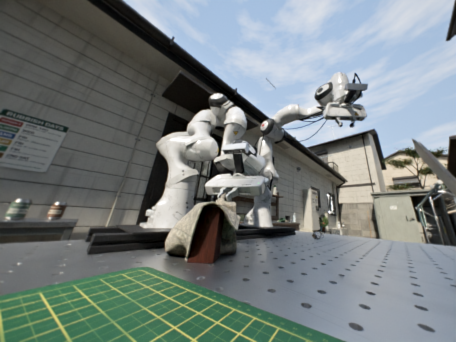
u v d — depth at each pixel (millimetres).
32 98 1174
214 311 156
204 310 156
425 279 287
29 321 130
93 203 1312
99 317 139
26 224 803
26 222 804
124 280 215
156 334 123
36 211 1100
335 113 737
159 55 1684
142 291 188
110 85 1541
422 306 191
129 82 1668
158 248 432
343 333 138
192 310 155
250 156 522
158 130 1808
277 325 140
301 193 4240
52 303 156
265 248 506
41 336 115
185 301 171
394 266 366
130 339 117
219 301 174
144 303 163
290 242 664
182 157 647
